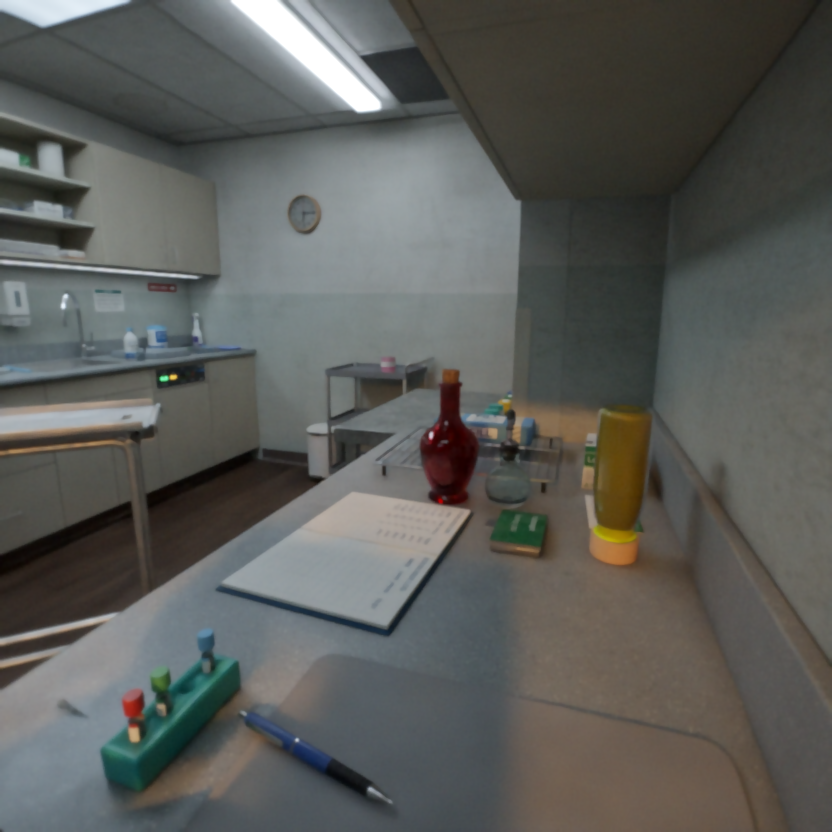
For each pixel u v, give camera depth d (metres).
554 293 1.129
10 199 2.549
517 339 1.173
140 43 2.173
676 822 0.290
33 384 2.202
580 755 0.335
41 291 2.744
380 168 3.147
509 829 0.286
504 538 0.631
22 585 2.074
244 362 3.600
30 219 2.478
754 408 0.461
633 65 0.470
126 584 2.097
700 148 0.705
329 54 2.212
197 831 0.282
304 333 3.540
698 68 0.472
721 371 0.579
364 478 0.897
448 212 3.071
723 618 0.445
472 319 3.154
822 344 0.336
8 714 0.363
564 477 0.913
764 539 0.415
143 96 2.734
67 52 2.235
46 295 2.772
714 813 0.294
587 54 0.451
